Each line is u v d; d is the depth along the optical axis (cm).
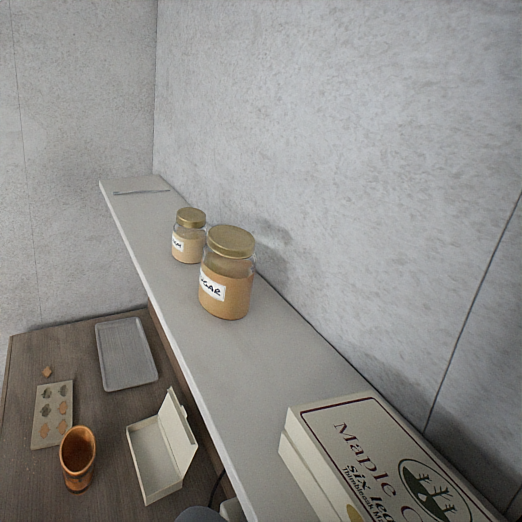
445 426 31.9
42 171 103.6
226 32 61.8
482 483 29.7
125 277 125.0
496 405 28.2
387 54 33.5
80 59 96.0
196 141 77.8
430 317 31.8
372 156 35.6
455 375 30.6
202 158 75.4
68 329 114.9
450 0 28.6
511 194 25.9
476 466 30.0
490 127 26.7
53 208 108.5
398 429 28.8
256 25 53.0
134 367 100.2
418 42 30.9
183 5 79.3
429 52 30.1
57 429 83.1
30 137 99.3
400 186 33.1
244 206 60.0
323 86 41.1
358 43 36.3
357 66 36.6
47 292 118.2
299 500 28.5
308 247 45.4
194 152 79.3
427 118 30.5
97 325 114.5
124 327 115.2
